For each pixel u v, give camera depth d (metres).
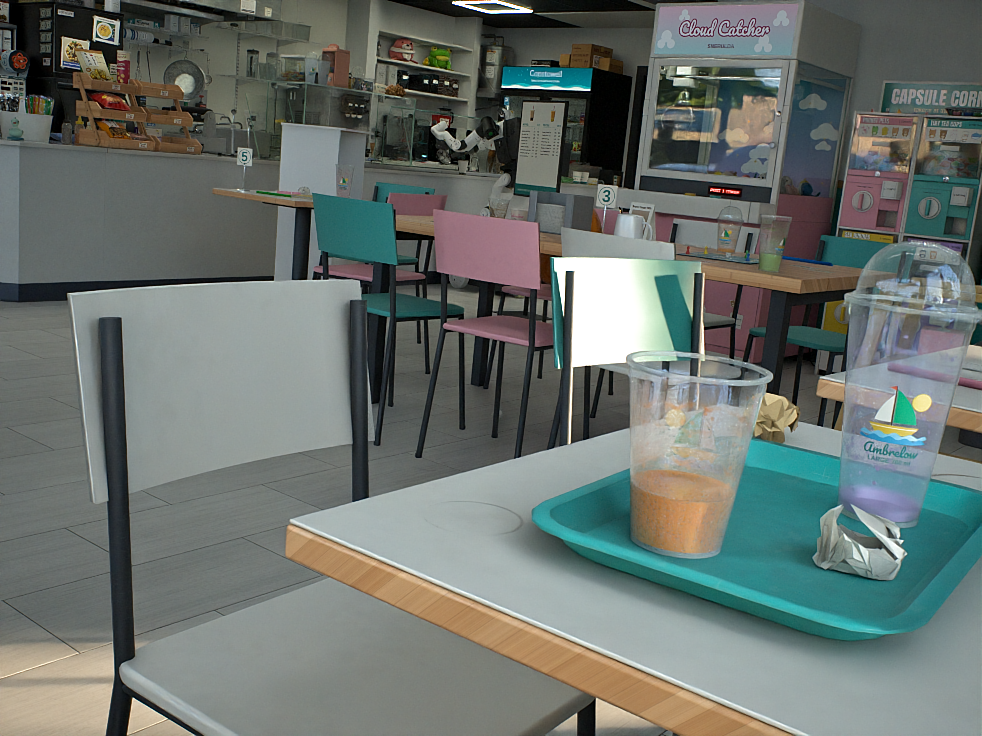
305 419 1.273
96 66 6.182
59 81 7.894
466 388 4.612
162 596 2.267
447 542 0.678
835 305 5.687
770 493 0.844
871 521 0.687
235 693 1.018
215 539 2.616
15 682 1.867
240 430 1.199
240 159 4.978
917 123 5.703
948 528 0.796
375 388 4.158
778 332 3.051
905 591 0.659
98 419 1.034
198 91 9.392
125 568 1.050
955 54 5.588
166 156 6.219
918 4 5.684
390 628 1.188
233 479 3.088
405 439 3.696
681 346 2.157
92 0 8.166
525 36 12.632
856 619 0.560
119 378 1.027
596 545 0.636
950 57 5.605
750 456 0.927
